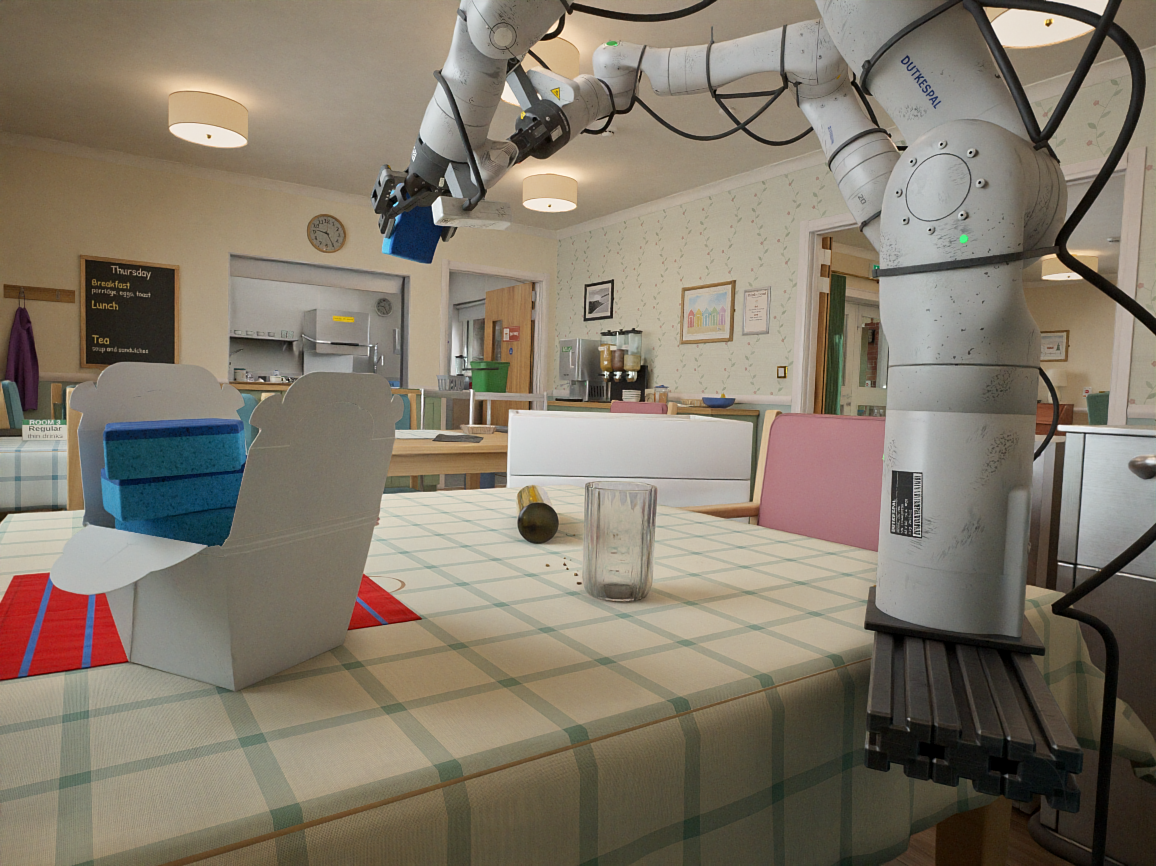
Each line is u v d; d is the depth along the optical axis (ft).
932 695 1.253
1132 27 10.104
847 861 1.695
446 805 1.125
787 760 1.564
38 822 0.980
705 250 18.505
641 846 1.341
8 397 10.787
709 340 18.312
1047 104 11.962
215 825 0.987
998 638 1.503
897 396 1.633
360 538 1.652
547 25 2.404
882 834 1.732
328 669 1.540
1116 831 3.980
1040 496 5.301
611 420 5.785
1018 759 1.096
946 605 1.545
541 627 1.859
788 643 1.798
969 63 1.697
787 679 1.600
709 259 18.389
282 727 1.273
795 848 1.580
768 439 5.557
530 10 2.338
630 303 21.031
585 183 18.419
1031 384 1.529
